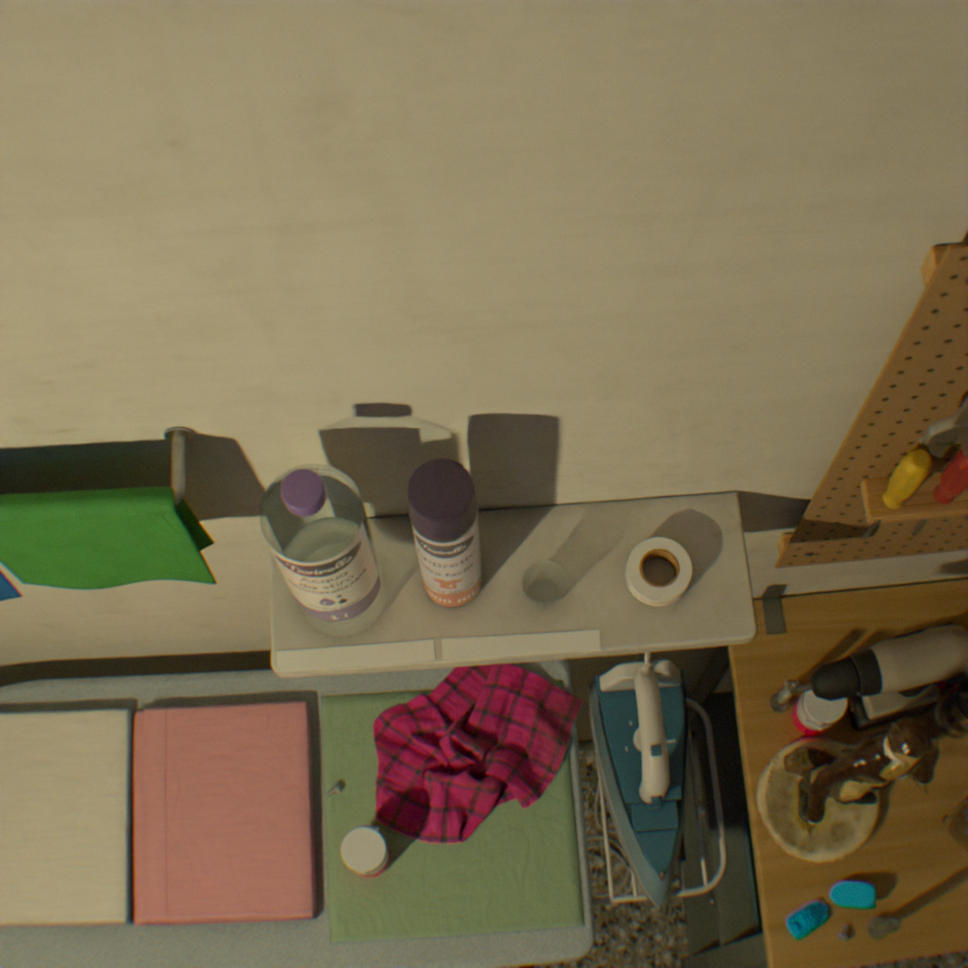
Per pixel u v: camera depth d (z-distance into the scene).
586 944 1.514
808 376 1.105
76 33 0.666
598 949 2.312
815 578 1.623
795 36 0.718
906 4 0.699
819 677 1.418
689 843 2.278
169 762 1.581
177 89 0.715
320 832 1.568
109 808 1.551
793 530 1.453
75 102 0.715
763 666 1.628
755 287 0.964
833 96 0.769
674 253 0.913
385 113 0.751
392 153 0.786
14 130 0.730
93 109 0.722
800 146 0.811
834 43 0.725
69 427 1.078
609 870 1.577
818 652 1.636
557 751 1.608
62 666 1.730
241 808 1.558
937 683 1.460
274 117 0.745
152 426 1.089
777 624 1.650
